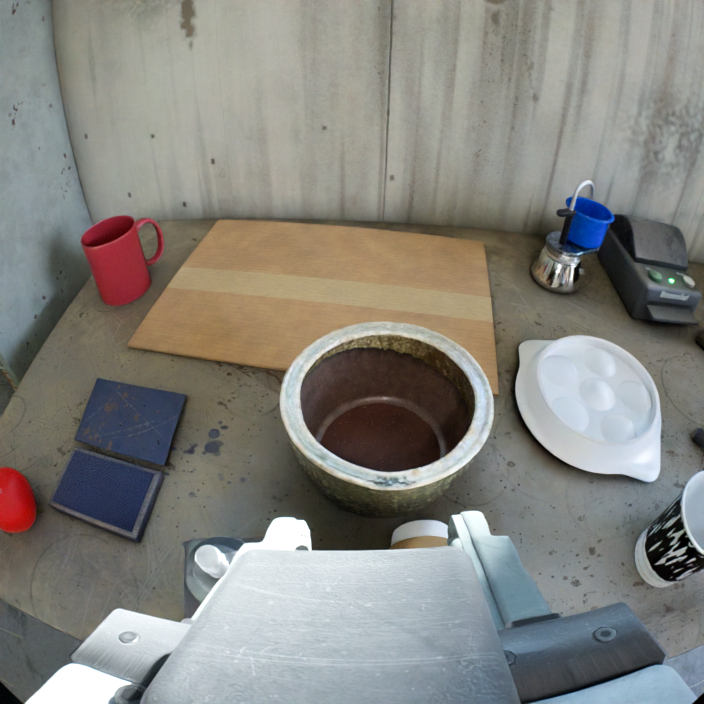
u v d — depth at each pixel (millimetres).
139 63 511
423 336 380
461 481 375
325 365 389
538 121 553
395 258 612
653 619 254
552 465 383
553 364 430
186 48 501
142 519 325
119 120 577
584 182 487
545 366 434
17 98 424
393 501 295
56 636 741
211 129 597
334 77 538
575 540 325
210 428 411
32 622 749
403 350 398
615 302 564
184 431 407
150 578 296
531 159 598
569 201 536
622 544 315
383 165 632
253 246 633
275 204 688
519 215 668
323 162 634
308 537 146
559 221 665
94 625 254
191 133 601
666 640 235
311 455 291
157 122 585
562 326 524
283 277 578
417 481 280
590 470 359
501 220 678
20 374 541
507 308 547
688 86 449
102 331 507
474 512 135
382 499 294
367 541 335
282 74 536
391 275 583
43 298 595
